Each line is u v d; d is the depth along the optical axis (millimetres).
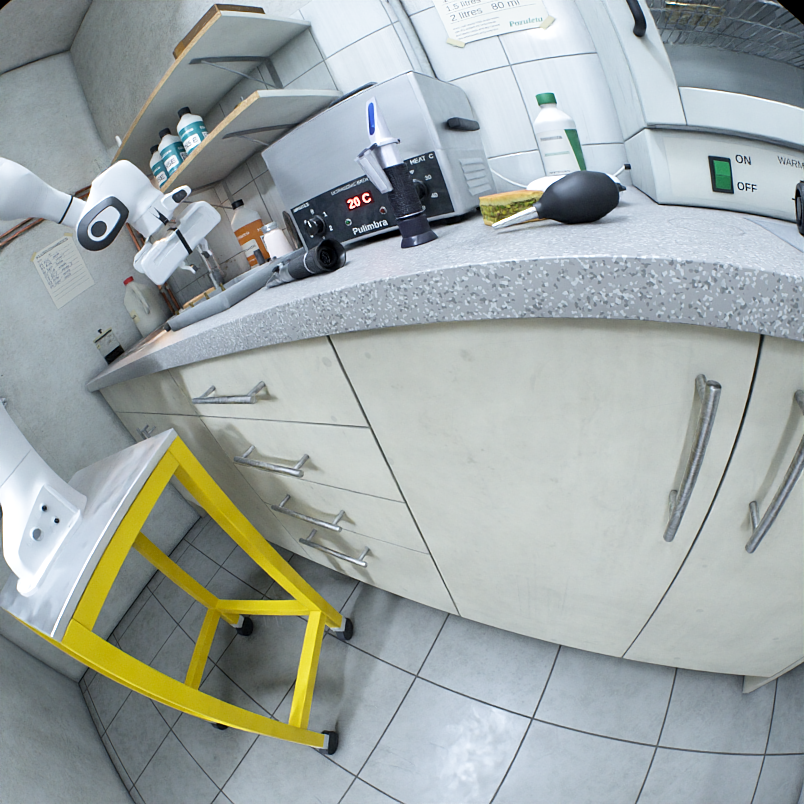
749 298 116
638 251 149
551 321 239
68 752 591
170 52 472
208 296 650
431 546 596
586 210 214
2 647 720
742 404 184
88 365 1152
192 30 299
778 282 97
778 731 313
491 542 496
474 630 901
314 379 429
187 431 841
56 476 428
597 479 319
